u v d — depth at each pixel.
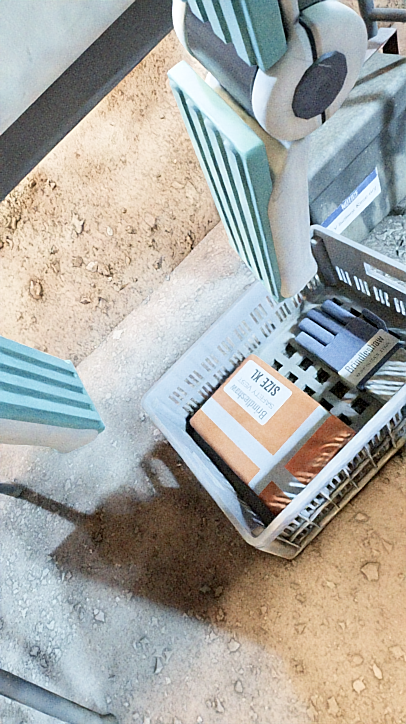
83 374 1.118
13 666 0.828
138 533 0.838
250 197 0.076
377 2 1.172
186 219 1.134
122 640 0.756
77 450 1.007
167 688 0.689
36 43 0.137
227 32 0.055
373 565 0.639
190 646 0.702
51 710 0.620
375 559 0.642
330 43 0.054
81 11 0.140
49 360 0.117
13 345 0.105
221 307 1.009
